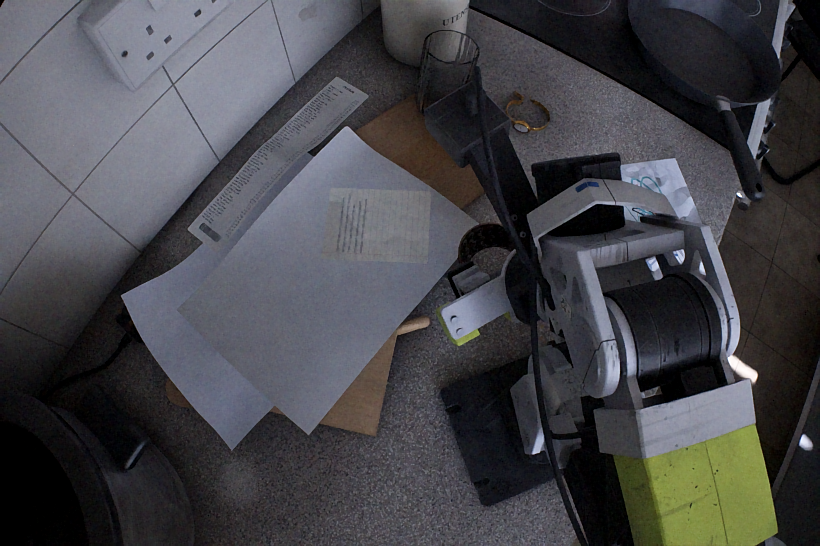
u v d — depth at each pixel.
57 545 0.379
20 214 0.361
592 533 0.283
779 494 1.041
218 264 0.548
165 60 0.394
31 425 0.308
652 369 0.215
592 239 0.277
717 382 0.224
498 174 0.320
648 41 0.700
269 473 0.468
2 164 0.318
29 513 0.385
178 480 0.436
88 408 0.361
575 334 0.244
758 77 0.676
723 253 1.551
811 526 0.994
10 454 0.354
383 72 0.656
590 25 0.714
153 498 0.369
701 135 0.627
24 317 0.417
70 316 0.486
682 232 0.251
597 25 0.715
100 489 0.295
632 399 0.214
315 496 0.461
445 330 0.401
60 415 0.336
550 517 0.454
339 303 0.520
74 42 0.325
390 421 0.491
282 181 0.581
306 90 0.644
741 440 0.200
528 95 0.643
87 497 0.291
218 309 0.523
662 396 0.249
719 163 0.611
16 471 0.372
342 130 0.589
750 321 1.461
